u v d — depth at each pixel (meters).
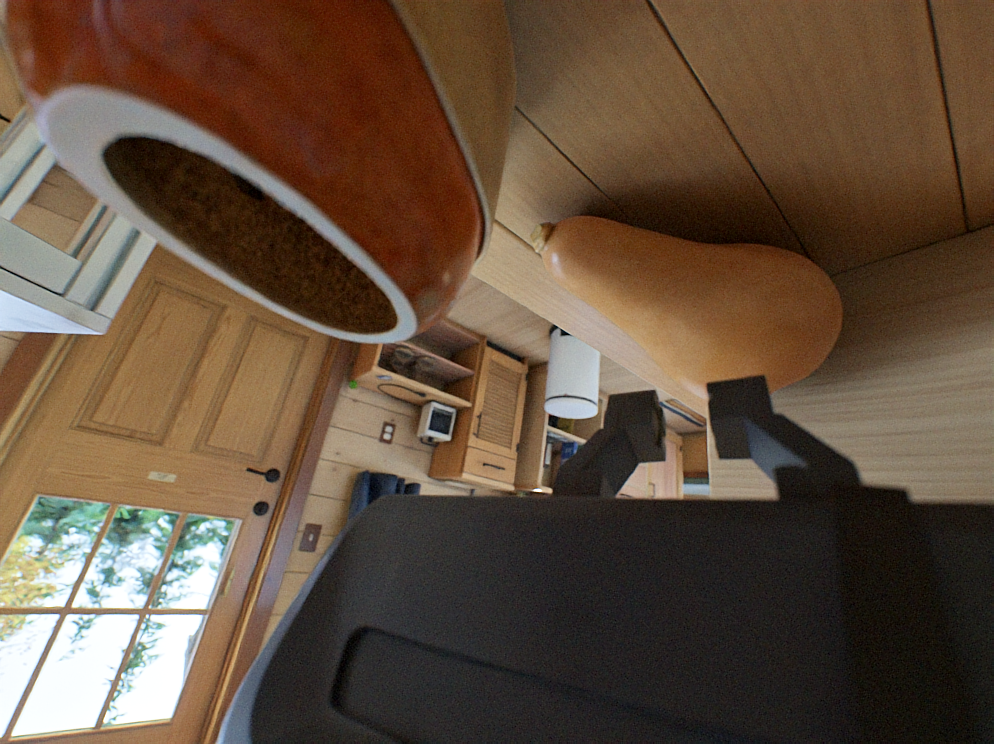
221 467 1.708
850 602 0.054
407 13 0.065
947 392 0.135
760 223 0.155
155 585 1.517
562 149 0.139
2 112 1.156
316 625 0.098
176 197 0.087
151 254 1.690
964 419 0.130
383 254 0.076
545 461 2.510
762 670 0.056
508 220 0.175
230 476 1.723
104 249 0.366
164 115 0.052
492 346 2.323
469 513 0.105
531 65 0.116
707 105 0.118
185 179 0.090
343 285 0.127
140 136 0.081
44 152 0.524
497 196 0.111
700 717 0.055
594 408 1.856
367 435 2.035
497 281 0.219
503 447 2.149
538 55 0.113
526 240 0.185
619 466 0.118
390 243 0.076
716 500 0.078
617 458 0.117
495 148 0.103
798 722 0.051
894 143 0.120
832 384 0.161
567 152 0.140
